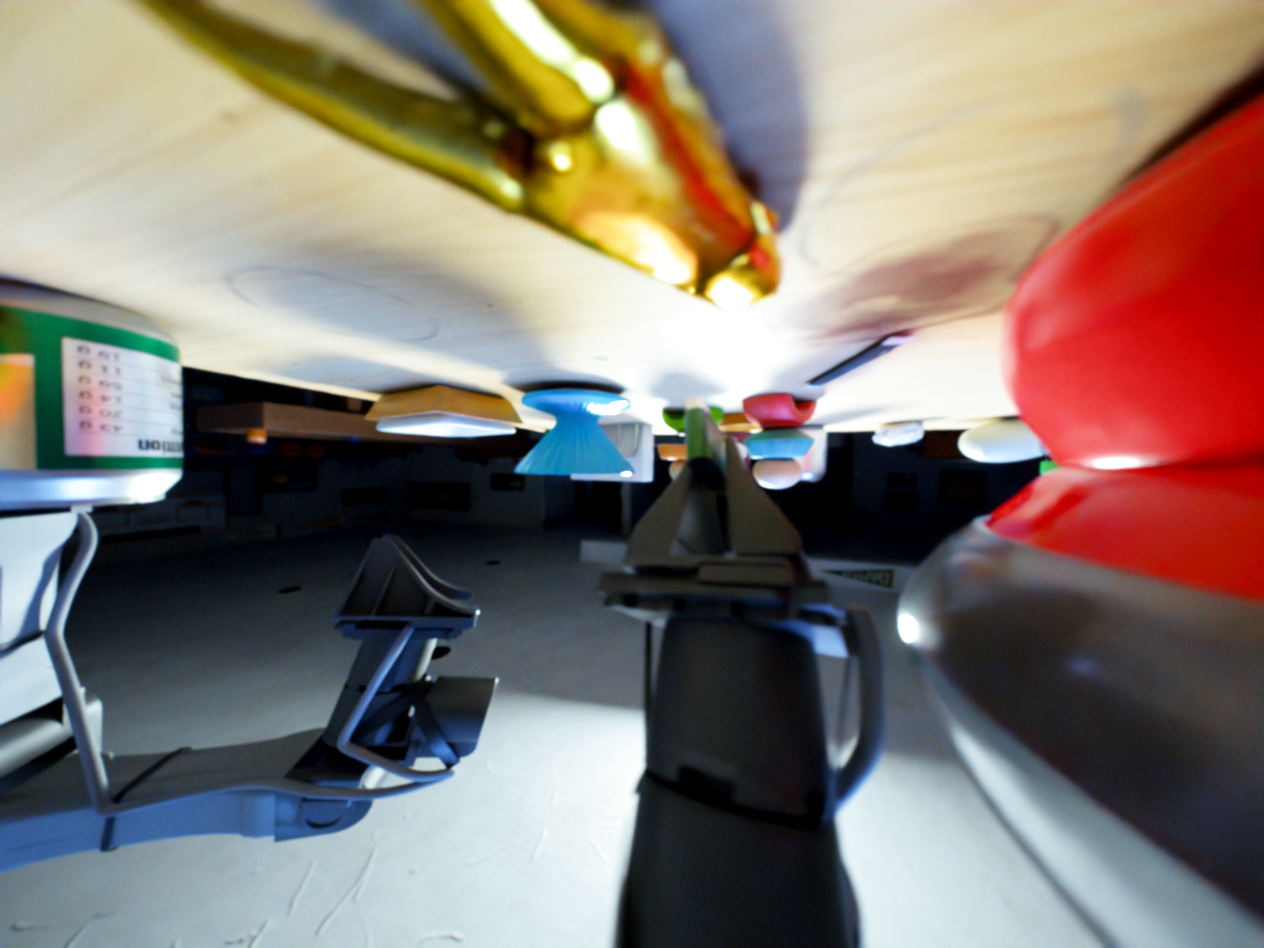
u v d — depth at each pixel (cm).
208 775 26.4
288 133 7.5
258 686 154.4
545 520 540.7
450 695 29.4
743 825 8.4
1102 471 9.2
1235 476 6.6
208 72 6.4
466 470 578.4
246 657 177.1
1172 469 7.7
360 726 26.8
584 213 7.4
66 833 24.0
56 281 13.9
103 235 11.0
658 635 205.3
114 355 15.5
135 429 16.1
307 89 5.5
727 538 487.0
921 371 25.2
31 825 23.4
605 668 171.2
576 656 181.7
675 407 41.8
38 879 82.6
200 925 74.7
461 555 379.7
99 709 29.4
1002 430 45.0
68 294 14.8
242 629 206.6
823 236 10.7
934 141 7.5
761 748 9.4
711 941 7.2
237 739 124.8
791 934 7.3
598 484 742.2
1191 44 5.8
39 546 25.6
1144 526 7.3
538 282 13.5
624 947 8.0
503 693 151.6
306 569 323.7
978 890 82.6
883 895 81.4
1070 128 7.2
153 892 80.3
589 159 6.2
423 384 31.2
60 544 26.9
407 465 614.9
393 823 96.3
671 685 11.5
